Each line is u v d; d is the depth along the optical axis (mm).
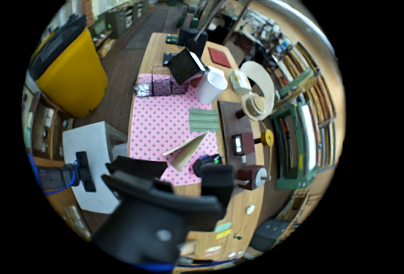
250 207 282
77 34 332
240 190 316
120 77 1390
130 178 61
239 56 2634
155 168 130
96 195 213
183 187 303
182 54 294
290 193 1201
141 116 366
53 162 298
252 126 482
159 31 2178
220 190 54
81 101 811
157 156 326
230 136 404
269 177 219
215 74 380
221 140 407
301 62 1540
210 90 359
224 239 188
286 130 1710
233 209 286
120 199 61
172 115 397
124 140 657
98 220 431
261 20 2488
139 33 1987
